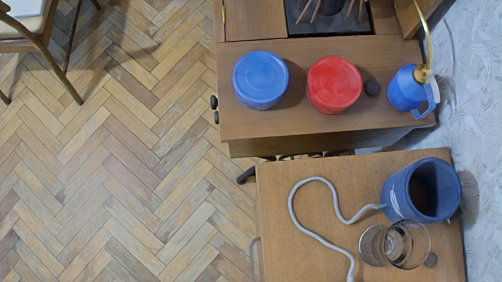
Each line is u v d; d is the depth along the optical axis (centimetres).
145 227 153.7
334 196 76.5
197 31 174.0
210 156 160.6
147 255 151.1
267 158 119.8
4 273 147.9
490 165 65.8
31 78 168.8
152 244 152.1
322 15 88.9
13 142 161.6
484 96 66.3
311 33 88.0
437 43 82.4
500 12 58.2
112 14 176.4
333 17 88.8
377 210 76.5
